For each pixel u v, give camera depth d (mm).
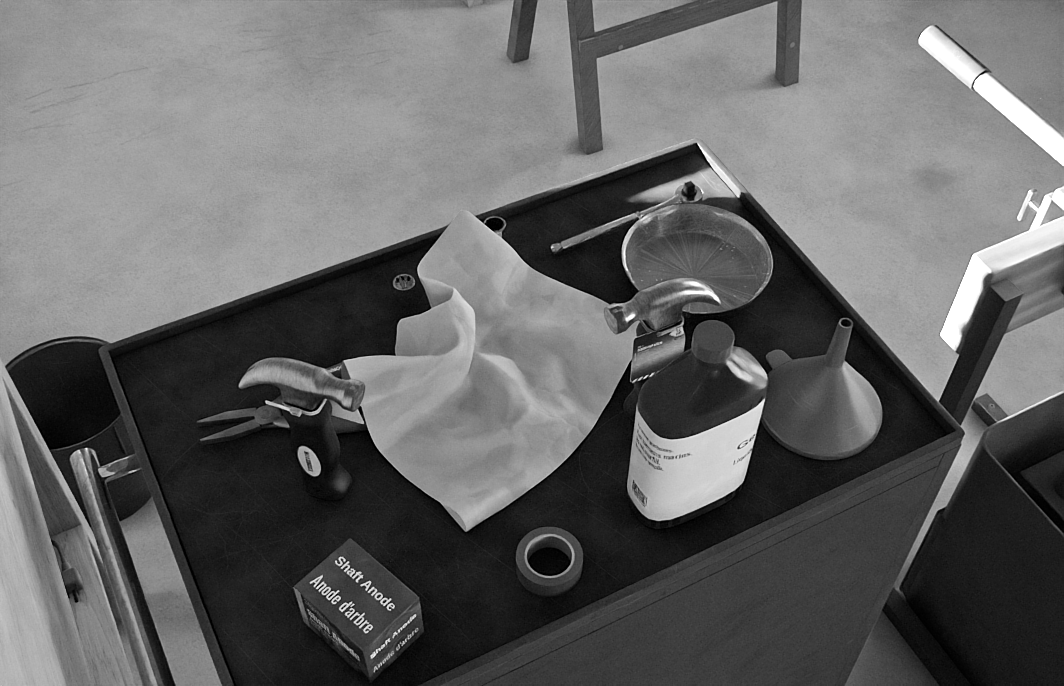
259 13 3120
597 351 1152
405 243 1251
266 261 2560
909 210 2684
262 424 1100
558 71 2983
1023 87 2965
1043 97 2942
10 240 2590
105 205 2662
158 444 1099
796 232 2635
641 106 2901
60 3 3137
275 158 2767
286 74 2962
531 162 2769
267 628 984
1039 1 3197
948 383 1658
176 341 1176
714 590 1080
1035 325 2472
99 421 2229
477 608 998
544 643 984
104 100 2891
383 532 1043
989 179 2752
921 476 1126
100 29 3069
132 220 2634
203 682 1961
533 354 1164
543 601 1003
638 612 1032
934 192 2722
